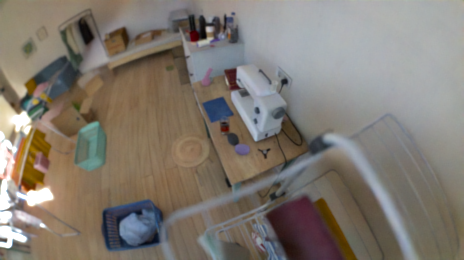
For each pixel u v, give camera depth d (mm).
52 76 1969
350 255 450
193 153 1205
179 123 1952
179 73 2221
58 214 1037
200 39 1340
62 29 1557
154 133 1851
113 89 2384
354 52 482
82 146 1513
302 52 757
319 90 746
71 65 2291
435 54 194
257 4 928
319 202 609
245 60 1451
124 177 1487
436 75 214
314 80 755
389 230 452
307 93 840
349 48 496
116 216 1171
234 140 897
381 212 506
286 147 929
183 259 1080
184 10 2669
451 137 198
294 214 241
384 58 374
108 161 1579
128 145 1730
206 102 1118
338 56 563
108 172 1497
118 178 1471
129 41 2785
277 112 737
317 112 812
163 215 1305
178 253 1108
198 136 1298
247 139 955
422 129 304
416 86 294
